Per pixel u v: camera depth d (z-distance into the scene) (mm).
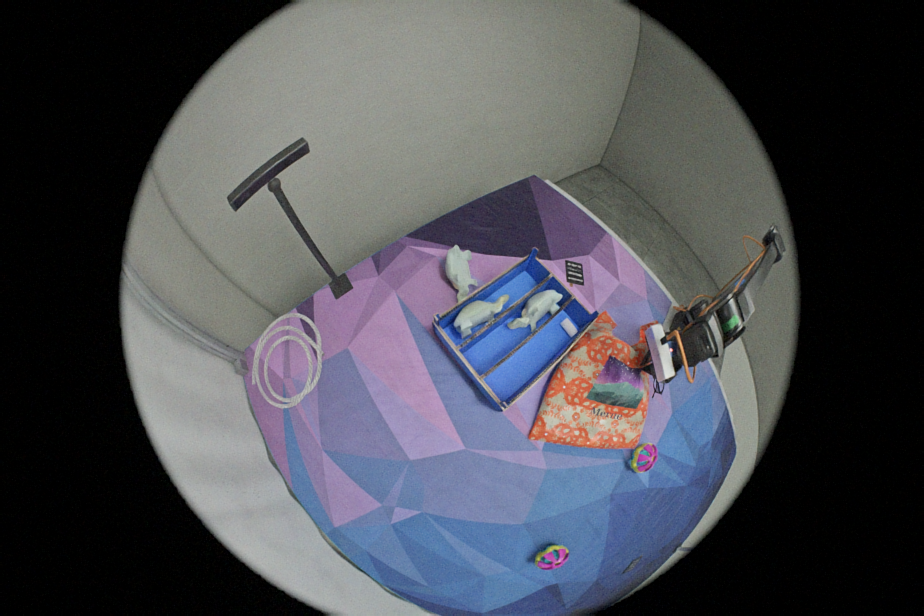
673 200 1785
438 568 268
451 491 386
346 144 715
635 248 1753
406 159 968
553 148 1602
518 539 317
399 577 237
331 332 544
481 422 462
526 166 1599
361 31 316
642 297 613
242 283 766
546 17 444
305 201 778
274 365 489
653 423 431
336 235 1034
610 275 645
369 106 637
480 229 704
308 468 377
